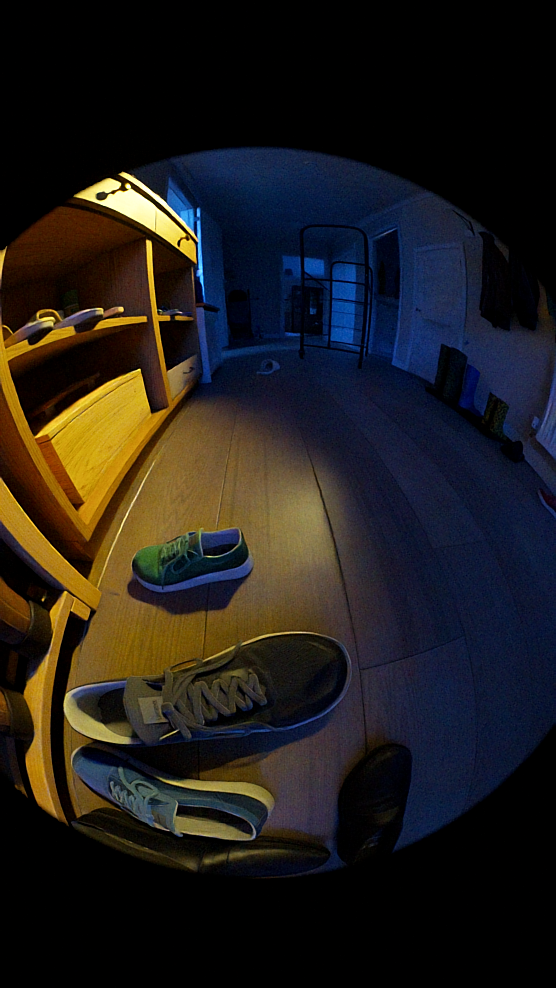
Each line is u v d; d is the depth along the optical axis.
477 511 0.382
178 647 0.245
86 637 0.239
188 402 0.843
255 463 0.507
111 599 0.286
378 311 2.097
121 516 0.407
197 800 0.076
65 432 0.260
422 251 0.601
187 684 0.143
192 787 0.101
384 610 0.266
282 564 0.329
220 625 0.268
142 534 0.374
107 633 0.248
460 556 0.308
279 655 0.194
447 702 0.151
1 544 0.280
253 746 0.159
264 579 0.313
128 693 0.120
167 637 0.254
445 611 0.246
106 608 0.275
